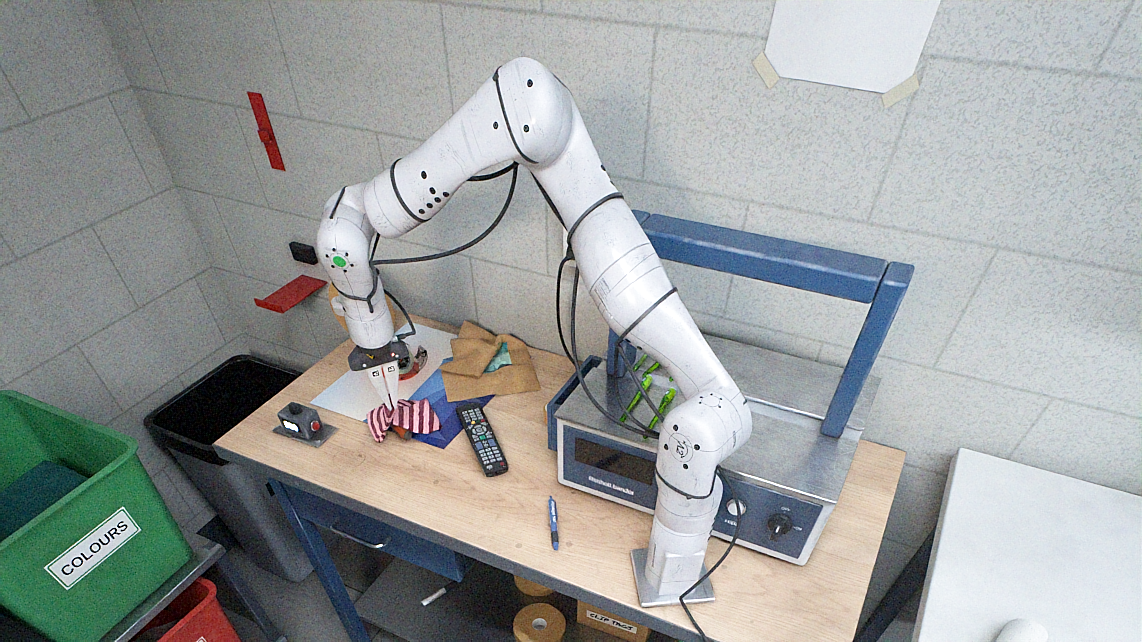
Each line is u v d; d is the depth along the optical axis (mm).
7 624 1439
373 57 1159
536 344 1472
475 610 1827
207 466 1717
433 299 1514
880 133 909
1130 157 813
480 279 1410
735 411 757
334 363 1414
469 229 1330
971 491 1091
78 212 1460
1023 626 859
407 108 1200
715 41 918
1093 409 1044
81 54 1357
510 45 1042
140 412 1768
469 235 1340
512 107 671
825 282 816
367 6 1099
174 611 1963
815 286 825
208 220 1666
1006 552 1007
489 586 1880
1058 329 985
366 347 1007
